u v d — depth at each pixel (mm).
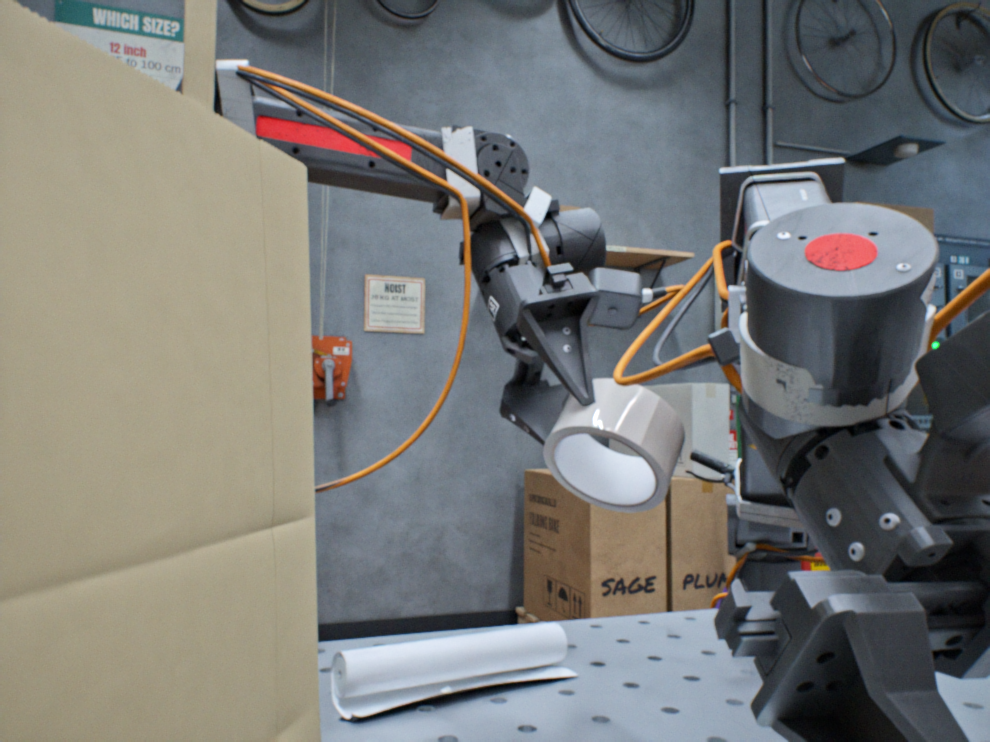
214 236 266
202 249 259
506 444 3481
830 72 4180
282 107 618
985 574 247
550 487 3148
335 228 3293
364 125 634
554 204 677
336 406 3251
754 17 4043
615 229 3718
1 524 175
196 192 259
